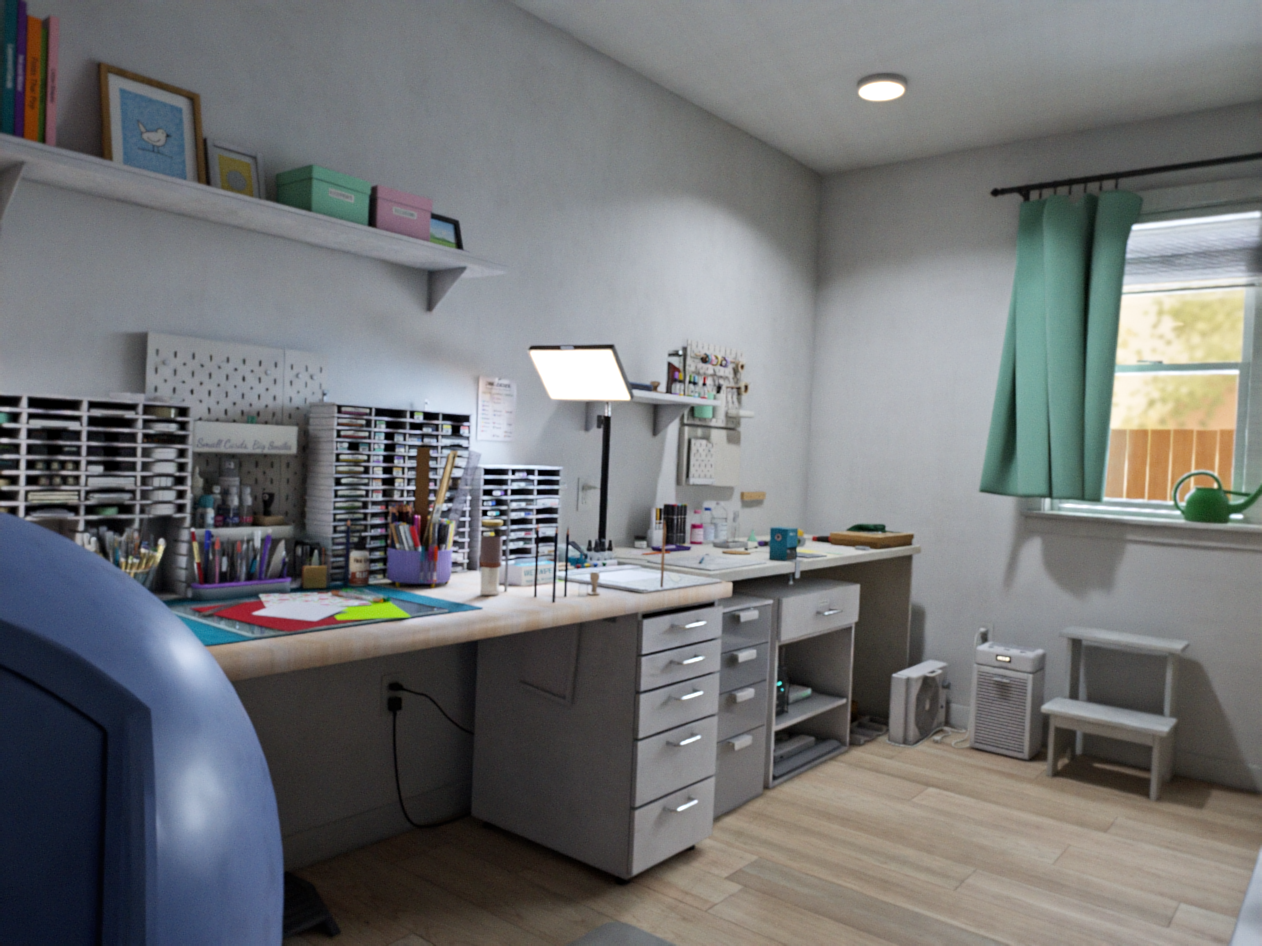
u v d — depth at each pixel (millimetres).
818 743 3504
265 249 2229
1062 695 3668
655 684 2350
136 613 473
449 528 2265
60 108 1874
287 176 2181
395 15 2484
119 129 1932
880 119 3625
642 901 2276
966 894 2387
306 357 2300
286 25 2244
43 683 407
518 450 2912
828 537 3837
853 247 4252
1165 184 3461
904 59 3078
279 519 2180
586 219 3106
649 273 3382
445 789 2737
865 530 3866
